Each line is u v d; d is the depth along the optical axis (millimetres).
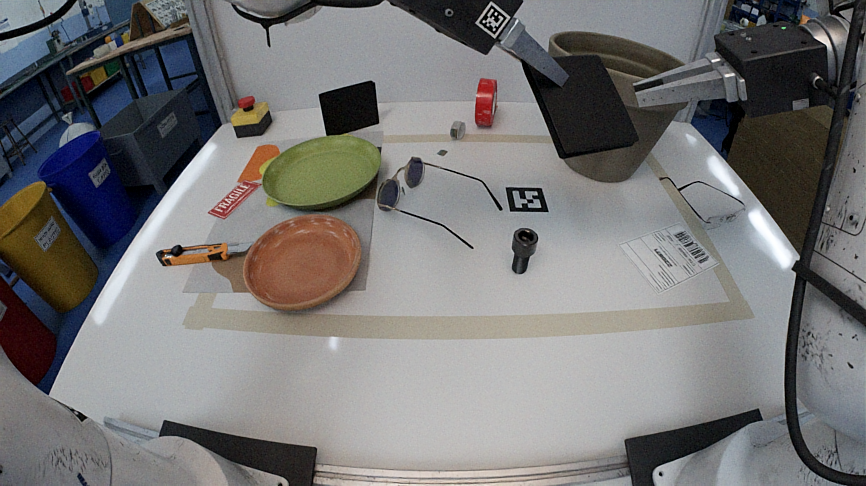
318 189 593
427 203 569
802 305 100
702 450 253
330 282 453
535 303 435
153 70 4268
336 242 502
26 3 2412
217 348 395
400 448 320
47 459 85
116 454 134
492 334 407
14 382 87
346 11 678
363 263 485
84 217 1429
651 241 499
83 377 348
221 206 582
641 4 629
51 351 1099
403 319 425
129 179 1811
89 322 410
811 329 93
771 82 220
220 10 649
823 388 83
